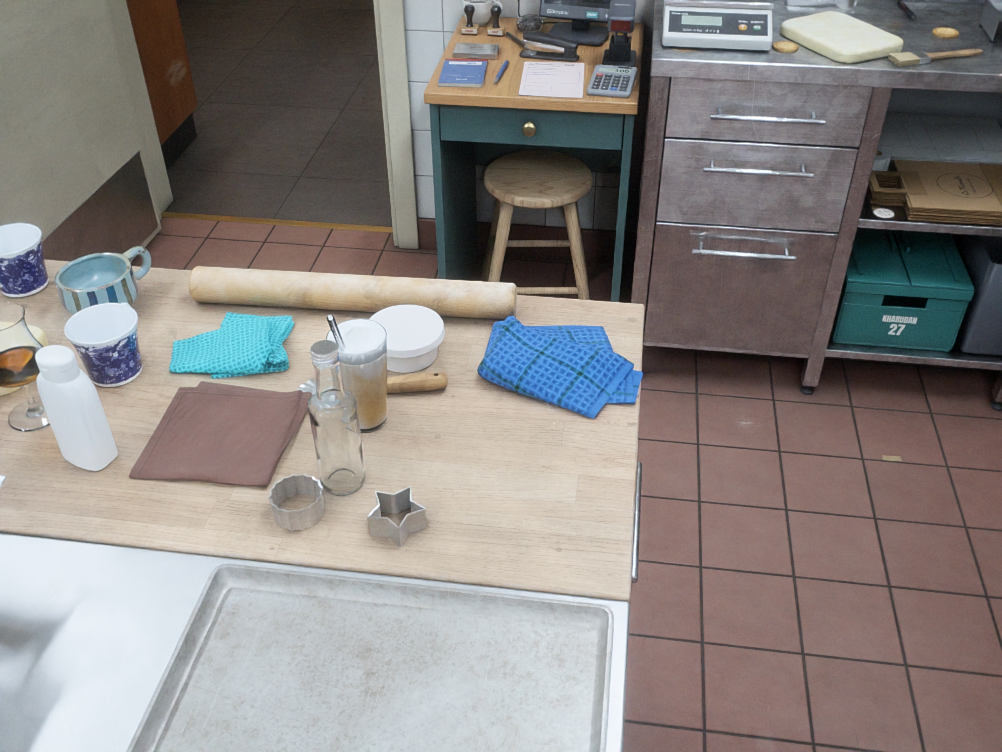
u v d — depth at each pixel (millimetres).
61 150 2720
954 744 1828
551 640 935
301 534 1044
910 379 2667
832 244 2321
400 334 1248
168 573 1004
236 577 987
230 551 1026
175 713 877
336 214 3391
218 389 1226
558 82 2346
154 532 1048
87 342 1246
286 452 1143
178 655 906
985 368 2492
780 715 1878
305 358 1283
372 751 847
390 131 2957
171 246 3233
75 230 2825
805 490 2343
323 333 1325
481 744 852
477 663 916
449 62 2427
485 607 959
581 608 945
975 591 2105
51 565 1013
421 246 3204
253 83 4293
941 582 2124
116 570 1007
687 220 2336
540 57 2457
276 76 4353
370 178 3595
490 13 2629
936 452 2442
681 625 2041
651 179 2294
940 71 2023
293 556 1020
